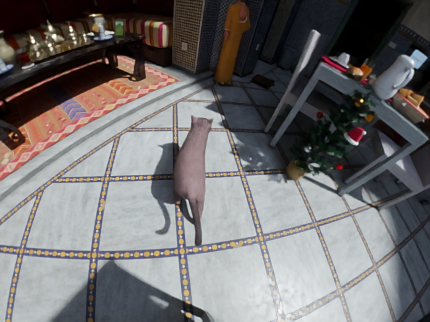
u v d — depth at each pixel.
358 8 3.826
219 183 0.991
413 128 0.534
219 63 1.679
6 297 0.387
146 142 1.096
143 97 1.348
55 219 0.670
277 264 0.738
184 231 0.782
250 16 1.476
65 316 0.436
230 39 1.397
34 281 0.475
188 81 1.660
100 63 1.736
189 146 0.739
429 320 0.470
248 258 0.743
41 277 0.496
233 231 0.821
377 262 0.777
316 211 0.973
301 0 2.027
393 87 0.506
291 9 2.013
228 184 0.997
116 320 0.484
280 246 0.800
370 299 0.625
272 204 0.958
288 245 0.808
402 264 0.771
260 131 1.389
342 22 1.958
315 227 0.898
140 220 0.774
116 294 0.548
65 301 0.472
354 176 1.091
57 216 0.682
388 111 0.592
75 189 0.794
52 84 1.327
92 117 1.094
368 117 0.564
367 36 4.258
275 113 1.204
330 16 1.937
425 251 0.852
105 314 0.488
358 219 0.980
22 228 0.590
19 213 0.626
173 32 1.549
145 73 1.527
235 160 1.128
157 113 1.310
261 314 0.582
